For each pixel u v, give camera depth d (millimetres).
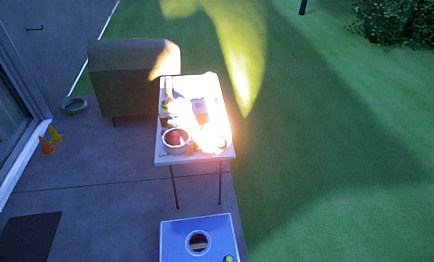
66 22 3980
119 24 6030
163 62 2771
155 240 2183
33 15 3120
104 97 2872
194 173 2720
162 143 2016
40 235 2193
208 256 1946
